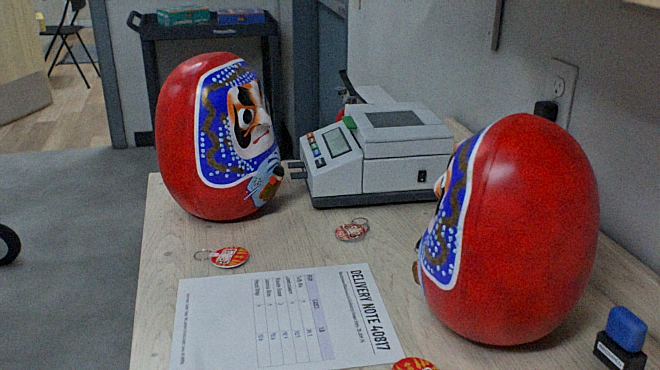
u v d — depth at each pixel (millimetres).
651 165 752
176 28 3048
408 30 1534
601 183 850
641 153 767
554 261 629
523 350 724
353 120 1087
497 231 621
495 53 1109
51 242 2685
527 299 643
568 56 896
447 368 696
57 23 6304
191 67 920
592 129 858
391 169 1033
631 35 765
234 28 3115
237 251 919
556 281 640
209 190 934
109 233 2759
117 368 1958
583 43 859
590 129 862
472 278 648
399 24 1594
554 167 620
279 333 749
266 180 987
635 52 761
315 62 3278
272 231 986
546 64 953
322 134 1148
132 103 3627
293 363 701
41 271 2473
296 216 1033
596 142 852
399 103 1174
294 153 3566
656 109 735
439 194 734
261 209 1057
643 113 757
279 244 948
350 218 1027
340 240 960
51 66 5189
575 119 894
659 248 753
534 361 707
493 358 711
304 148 1125
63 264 2521
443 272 673
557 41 919
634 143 778
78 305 2264
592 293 831
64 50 6202
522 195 612
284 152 3668
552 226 617
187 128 902
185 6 3320
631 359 661
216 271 878
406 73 1578
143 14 3365
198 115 895
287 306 800
